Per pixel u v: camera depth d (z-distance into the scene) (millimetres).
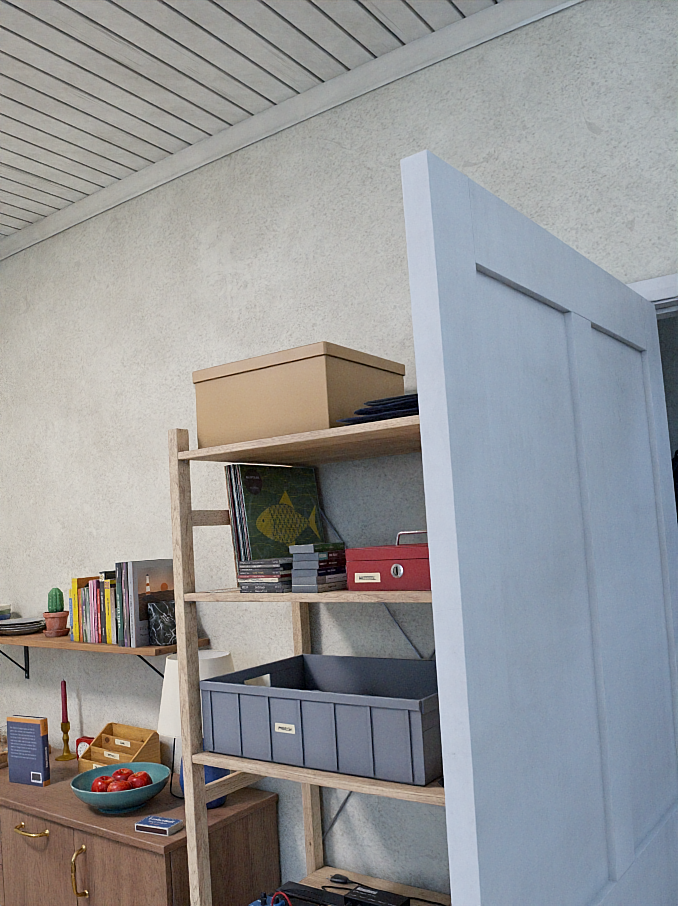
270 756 1681
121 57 2033
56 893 2155
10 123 2313
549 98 1868
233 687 1751
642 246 1726
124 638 2348
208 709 1801
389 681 1976
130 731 2584
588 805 1151
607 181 1778
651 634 1474
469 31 1975
